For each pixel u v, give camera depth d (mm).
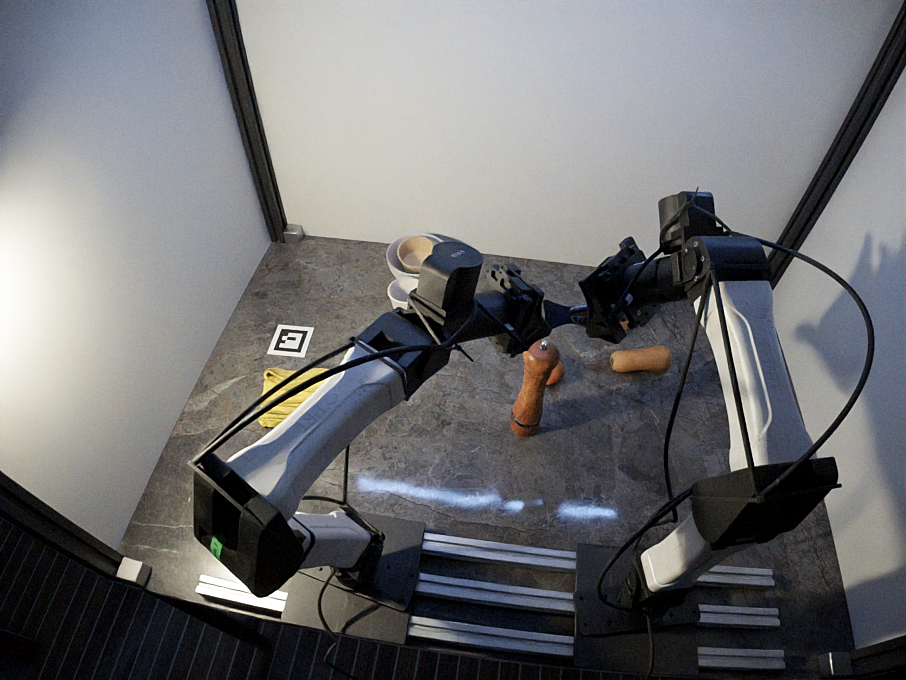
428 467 962
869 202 883
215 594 773
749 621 765
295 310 1196
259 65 1007
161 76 799
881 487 776
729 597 818
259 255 1286
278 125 1115
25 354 610
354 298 1224
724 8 808
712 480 481
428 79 996
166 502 895
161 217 871
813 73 861
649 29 861
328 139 1130
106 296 759
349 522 679
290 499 446
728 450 997
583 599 777
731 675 740
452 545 847
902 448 741
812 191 1035
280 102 1070
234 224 1138
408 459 971
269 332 1152
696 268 508
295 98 1059
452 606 809
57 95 593
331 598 776
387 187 1214
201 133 950
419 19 905
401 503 916
